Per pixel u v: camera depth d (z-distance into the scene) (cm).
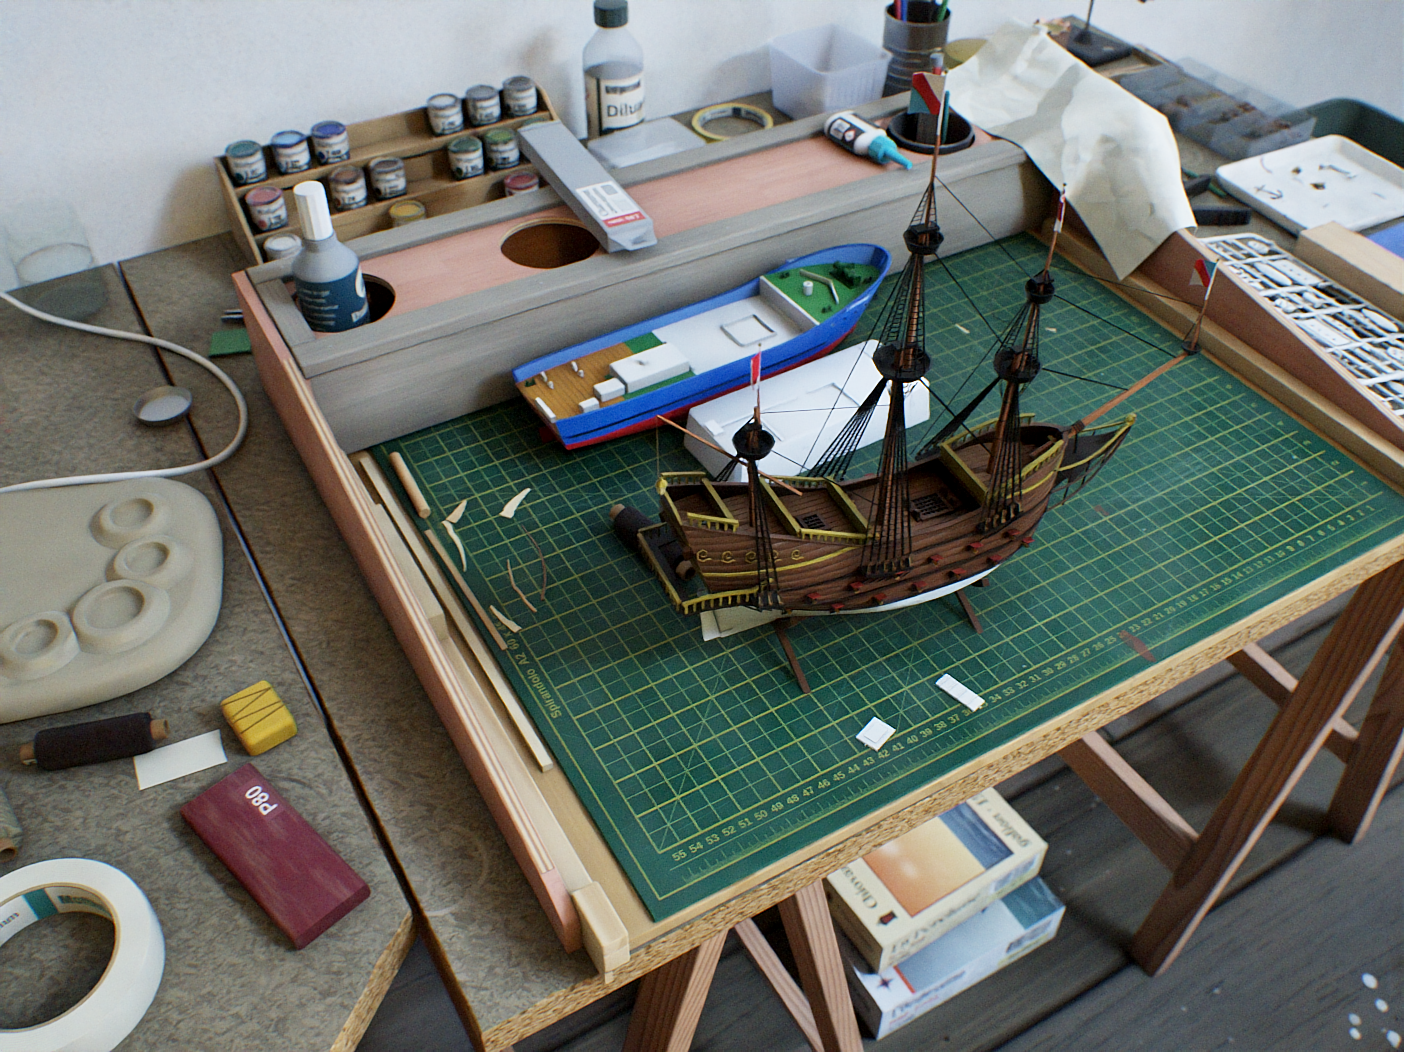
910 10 131.2
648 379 89.9
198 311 105.3
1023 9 150.8
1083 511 86.5
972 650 77.4
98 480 85.6
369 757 72.9
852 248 98.9
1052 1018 142.5
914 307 65.0
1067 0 153.6
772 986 127.8
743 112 131.2
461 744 71.1
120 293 107.1
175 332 103.1
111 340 102.2
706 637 74.7
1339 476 89.3
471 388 91.8
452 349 88.9
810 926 85.9
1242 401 95.5
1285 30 178.6
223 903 66.0
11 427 94.2
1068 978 145.9
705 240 94.6
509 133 115.3
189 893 66.4
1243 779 130.2
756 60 135.7
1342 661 118.3
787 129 107.7
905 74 129.4
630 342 94.1
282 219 107.7
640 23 125.9
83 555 80.8
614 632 78.2
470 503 86.6
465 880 67.2
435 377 89.6
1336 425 92.1
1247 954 148.1
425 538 84.1
